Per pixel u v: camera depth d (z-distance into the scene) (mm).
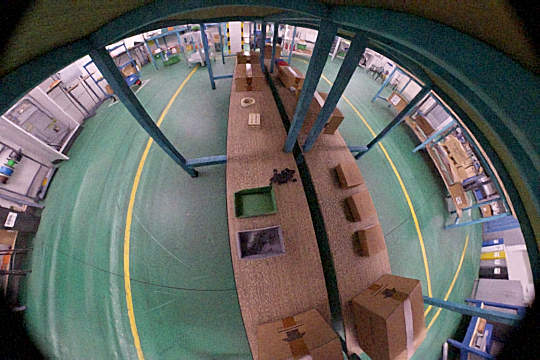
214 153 810
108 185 562
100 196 502
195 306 364
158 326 238
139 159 716
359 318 246
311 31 1804
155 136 357
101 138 766
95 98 1084
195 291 408
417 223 669
